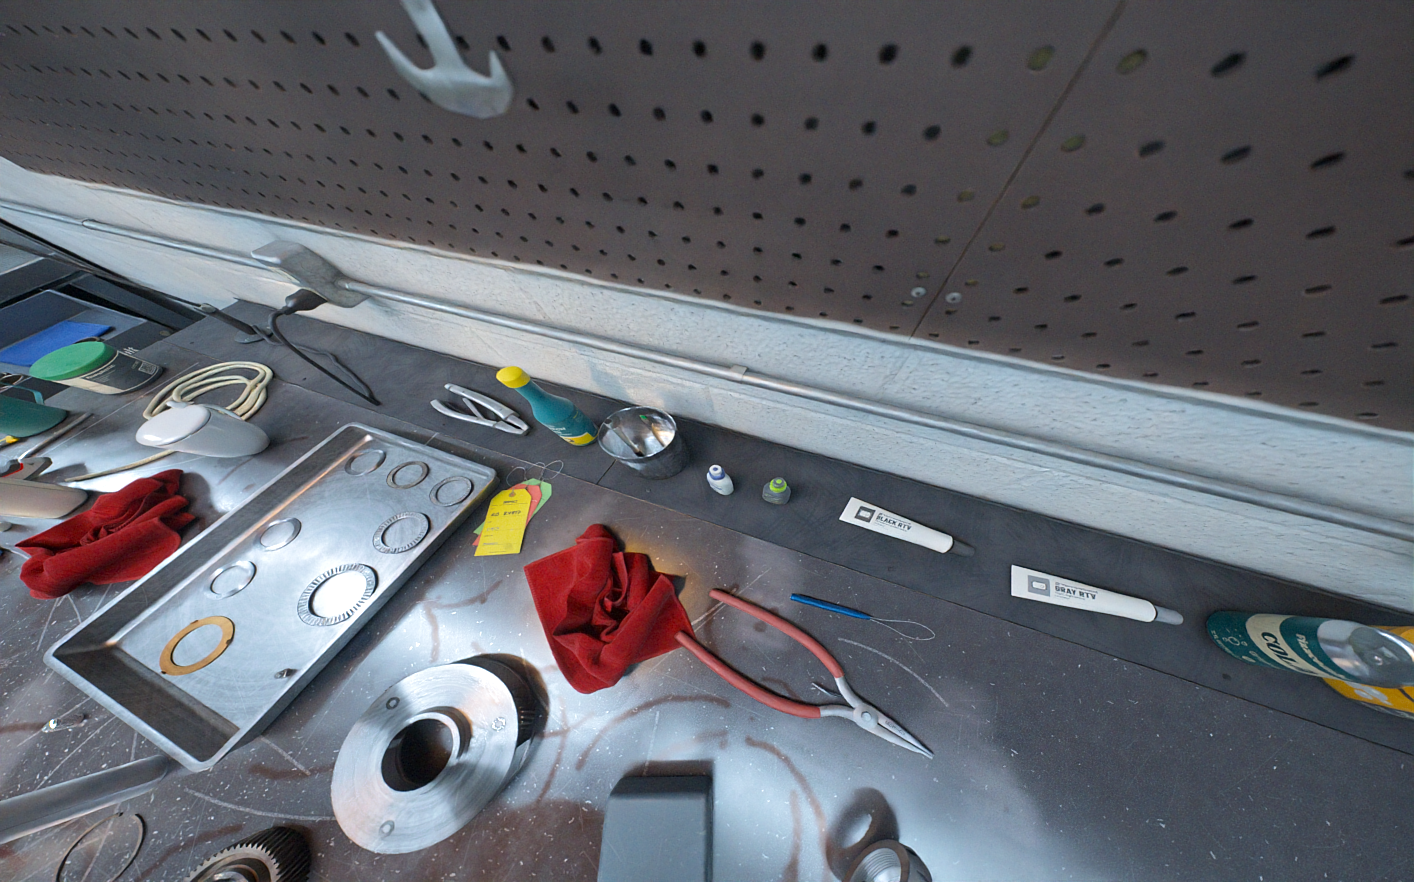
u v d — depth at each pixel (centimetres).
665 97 17.4
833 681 41.9
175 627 47.8
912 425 40.9
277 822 37.4
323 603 48.7
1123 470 32.7
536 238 29.9
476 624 46.8
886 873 33.0
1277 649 36.6
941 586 47.1
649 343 43.4
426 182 28.1
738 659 43.5
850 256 22.0
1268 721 38.4
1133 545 48.9
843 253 22.0
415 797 35.6
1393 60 10.5
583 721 40.9
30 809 32.6
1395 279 14.8
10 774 40.5
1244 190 13.9
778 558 49.7
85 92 31.6
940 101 14.4
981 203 17.2
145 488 56.4
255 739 41.3
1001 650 42.8
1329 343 17.8
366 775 36.6
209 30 22.1
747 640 44.5
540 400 48.5
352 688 43.5
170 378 74.6
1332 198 13.3
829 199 19.3
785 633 44.7
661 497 55.7
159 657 46.0
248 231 51.4
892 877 32.8
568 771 38.6
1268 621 38.1
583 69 17.4
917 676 41.8
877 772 37.5
